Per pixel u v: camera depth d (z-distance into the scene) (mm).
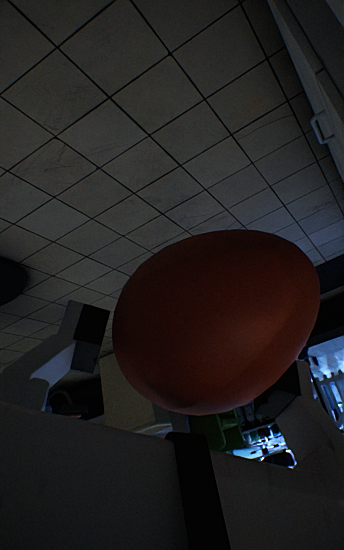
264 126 1499
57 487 101
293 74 1327
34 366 129
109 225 1795
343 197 2068
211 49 1179
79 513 99
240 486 114
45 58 1085
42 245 1803
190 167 1595
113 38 1083
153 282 134
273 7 899
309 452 149
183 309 125
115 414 3104
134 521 101
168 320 127
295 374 157
